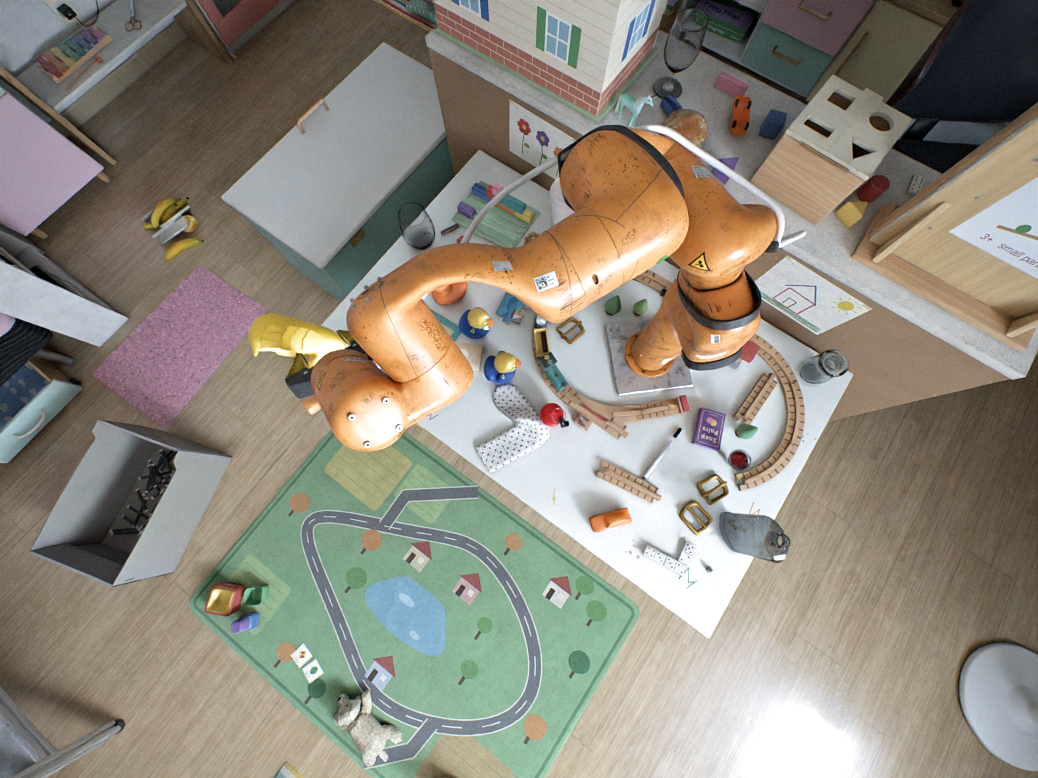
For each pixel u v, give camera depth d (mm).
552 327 1003
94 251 1714
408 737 1289
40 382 1535
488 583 1397
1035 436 1519
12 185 1536
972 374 803
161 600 1390
